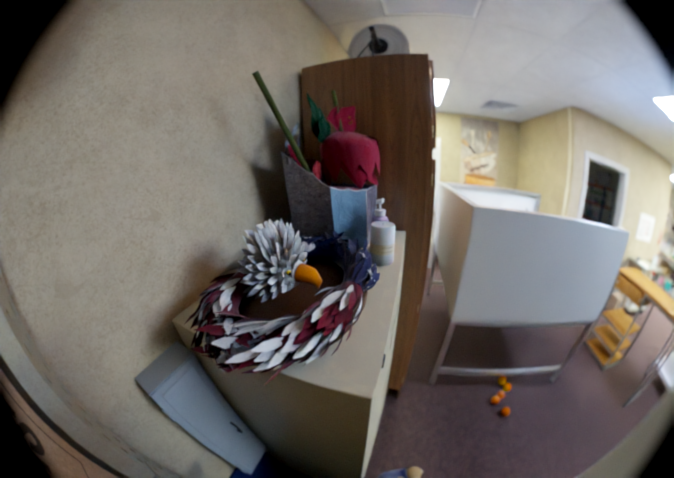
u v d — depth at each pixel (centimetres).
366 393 26.1
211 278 54.6
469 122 312.7
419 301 109.1
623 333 79.0
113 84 17.7
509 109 221.0
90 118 16.1
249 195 67.4
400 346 121.4
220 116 49.0
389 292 49.8
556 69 80.6
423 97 71.3
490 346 175.7
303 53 80.9
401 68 68.6
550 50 62.7
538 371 114.5
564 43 46.7
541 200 238.8
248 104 58.2
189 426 33.2
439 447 98.1
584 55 43.2
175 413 30.6
